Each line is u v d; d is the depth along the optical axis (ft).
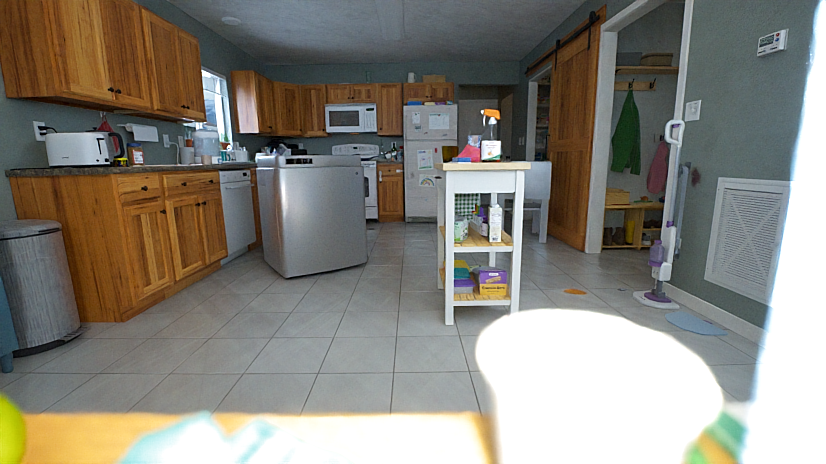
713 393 0.374
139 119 9.698
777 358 0.279
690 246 7.241
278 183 8.798
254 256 11.839
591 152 11.101
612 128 12.176
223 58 14.195
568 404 0.575
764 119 5.611
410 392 4.752
